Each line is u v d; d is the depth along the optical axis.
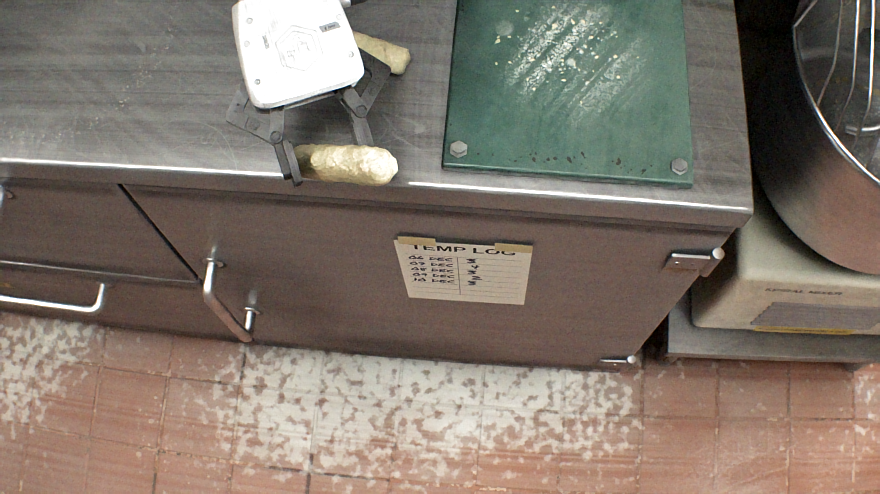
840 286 1.190
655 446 1.585
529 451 1.586
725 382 1.628
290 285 1.131
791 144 1.062
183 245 1.021
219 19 0.879
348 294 1.145
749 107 1.283
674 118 0.812
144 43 0.870
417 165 0.811
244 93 0.715
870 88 0.867
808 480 1.547
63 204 0.922
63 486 1.553
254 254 1.025
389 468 1.577
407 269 1.019
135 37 0.873
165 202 0.891
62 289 1.283
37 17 0.890
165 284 1.192
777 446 1.576
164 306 1.307
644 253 0.916
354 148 0.707
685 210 0.800
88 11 0.890
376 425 1.607
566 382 1.635
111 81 0.853
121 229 0.985
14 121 0.838
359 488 1.562
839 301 1.255
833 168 0.990
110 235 1.009
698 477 1.559
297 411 1.617
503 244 0.914
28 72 0.861
